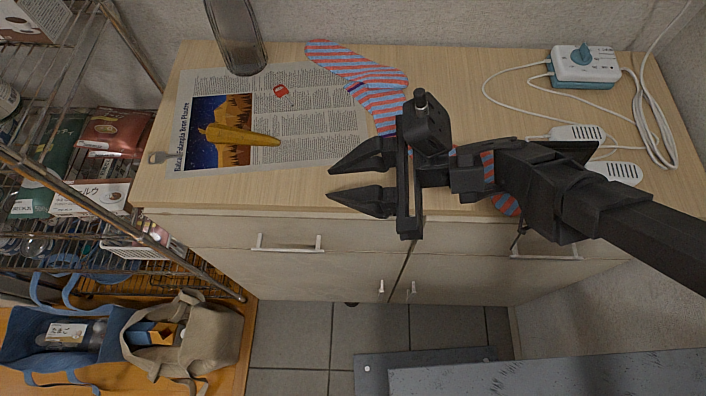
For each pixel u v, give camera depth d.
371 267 0.840
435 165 0.368
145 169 0.583
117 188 0.750
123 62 0.786
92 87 0.860
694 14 0.648
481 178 0.365
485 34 0.698
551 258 0.630
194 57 0.690
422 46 0.709
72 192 0.553
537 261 0.761
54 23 0.561
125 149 0.769
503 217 0.583
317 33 0.705
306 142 0.608
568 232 0.311
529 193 0.336
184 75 0.670
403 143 0.415
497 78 0.675
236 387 1.287
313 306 1.415
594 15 0.655
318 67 0.682
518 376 0.449
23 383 1.289
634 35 0.691
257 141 0.587
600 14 0.653
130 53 0.763
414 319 1.397
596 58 0.641
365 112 0.637
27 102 0.916
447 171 0.377
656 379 0.450
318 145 0.606
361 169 0.448
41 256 1.016
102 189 0.749
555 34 0.693
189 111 0.634
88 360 1.139
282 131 0.617
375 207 0.423
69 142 0.805
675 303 0.672
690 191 0.575
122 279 1.353
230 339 1.287
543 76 0.678
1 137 0.791
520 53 0.703
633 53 0.706
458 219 0.580
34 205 0.740
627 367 0.455
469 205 0.561
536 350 1.194
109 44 0.743
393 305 1.419
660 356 0.461
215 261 0.828
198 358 1.137
